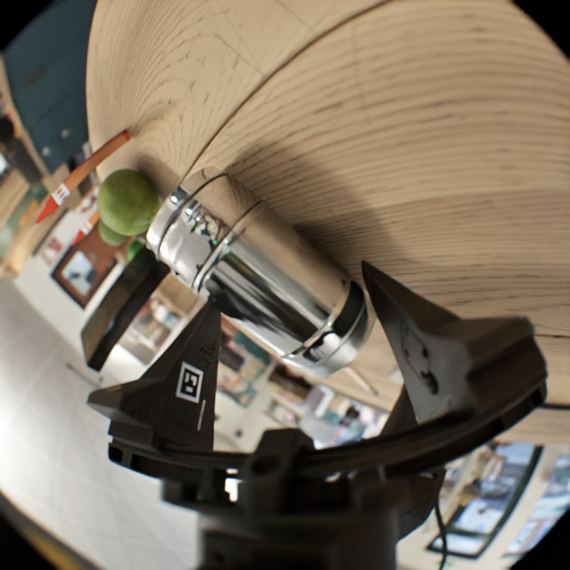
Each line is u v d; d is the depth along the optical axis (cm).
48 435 98.3
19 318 187.8
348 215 9.6
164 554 65.1
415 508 7.2
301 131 7.3
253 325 10.3
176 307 179.6
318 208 10.3
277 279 9.4
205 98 7.6
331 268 10.7
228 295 9.6
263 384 614.0
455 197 5.8
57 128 71.2
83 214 333.4
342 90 5.1
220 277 9.3
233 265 9.1
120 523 72.7
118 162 18.1
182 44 5.1
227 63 5.7
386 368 22.8
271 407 540.7
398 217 8.1
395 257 9.9
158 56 5.8
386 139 5.8
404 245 9.0
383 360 21.4
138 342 417.3
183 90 7.6
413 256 9.1
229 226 8.9
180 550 81.1
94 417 202.8
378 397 39.0
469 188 5.2
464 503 63.4
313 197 9.9
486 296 7.7
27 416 87.7
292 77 5.4
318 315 9.8
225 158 10.7
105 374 350.6
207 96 7.5
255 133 8.4
